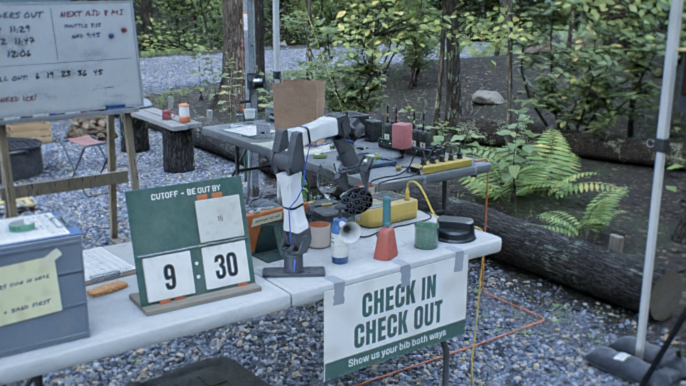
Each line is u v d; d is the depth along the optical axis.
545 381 3.398
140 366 3.530
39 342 2.036
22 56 4.408
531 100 7.498
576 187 5.970
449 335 2.830
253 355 3.626
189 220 2.343
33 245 1.974
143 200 2.274
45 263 1.997
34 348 2.032
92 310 2.279
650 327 3.918
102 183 4.916
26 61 4.423
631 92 6.754
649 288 3.377
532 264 4.473
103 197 6.277
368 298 2.571
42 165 7.121
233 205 2.406
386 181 3.723
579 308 4.130
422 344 2.761
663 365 3.417
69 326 2.070
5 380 1.951
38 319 2.021
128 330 2.149
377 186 3.638
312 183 6.549
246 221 2.437
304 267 2.583
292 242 2.519
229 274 2.399
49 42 4.485
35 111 4.470
